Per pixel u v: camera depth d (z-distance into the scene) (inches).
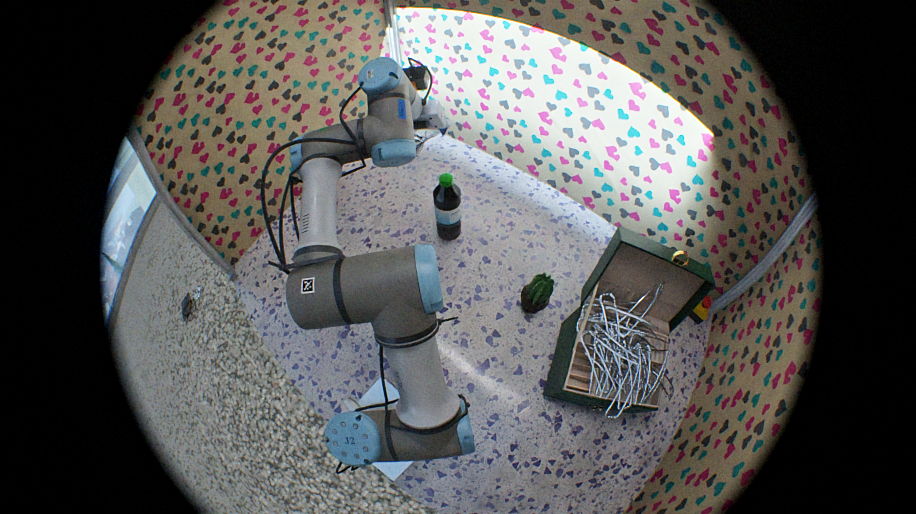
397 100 12.45
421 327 11.00
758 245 13.69
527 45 19.45
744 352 12.98
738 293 18.45
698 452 11.14
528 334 23.89
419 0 19.50
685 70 10.48
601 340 17.43
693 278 15.47
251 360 51.01
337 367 22.17
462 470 18.07
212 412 40.78
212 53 7.37
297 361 22.14
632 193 24.80
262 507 28.12
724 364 16.01
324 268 10.41
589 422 19.67
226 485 27.02
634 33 11.38
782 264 9.19
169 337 48.54
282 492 34.12
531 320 24.52
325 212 11.63
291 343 22.96
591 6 11.61
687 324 23.50
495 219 29.94
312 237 10.92
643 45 11.83
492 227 29.42
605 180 26.26
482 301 25.44
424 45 25.82
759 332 11.33
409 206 30.85
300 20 14.32
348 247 28.25
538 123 26.62
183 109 8.90
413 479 17.51
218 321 55.01
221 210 21.79
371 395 20.52
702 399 16.70
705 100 11.01
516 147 31.39
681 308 17.69
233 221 24.24
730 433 8.13
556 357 21.65
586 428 19.42
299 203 31.67
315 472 39.58
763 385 6.85
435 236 28.85
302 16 13.99
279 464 38.66
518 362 22.69
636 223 27.05
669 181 20.29
